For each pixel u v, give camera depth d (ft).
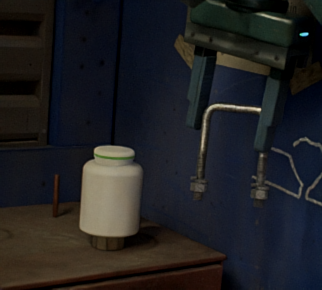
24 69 3.607
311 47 2.946
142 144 3.713
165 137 3.588
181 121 3.504
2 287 2.590
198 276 3.009
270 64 2.657
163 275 2.922
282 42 2.626
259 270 3.173
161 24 3.590
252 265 3.202
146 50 3.674
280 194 3.081
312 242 2.968
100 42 3.742
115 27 3.777
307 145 2.975
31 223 3.277
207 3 2.749
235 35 2.710
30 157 3.622
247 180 3.211
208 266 3.054
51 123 3.709
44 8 3.614
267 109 2.723
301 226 3.006
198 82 2.847
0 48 3.526
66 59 3.654
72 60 3.672
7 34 3.677
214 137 3.349
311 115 2.957
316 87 2.937
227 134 3.291
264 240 3.149
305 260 2.995
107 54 3.774
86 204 2.988
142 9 3.689
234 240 3.275
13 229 3.180
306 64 2.756
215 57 2.869
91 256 2.948
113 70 3.806
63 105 3.680
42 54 3.643
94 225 2.973
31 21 3.631
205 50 2.823
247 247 3.220
